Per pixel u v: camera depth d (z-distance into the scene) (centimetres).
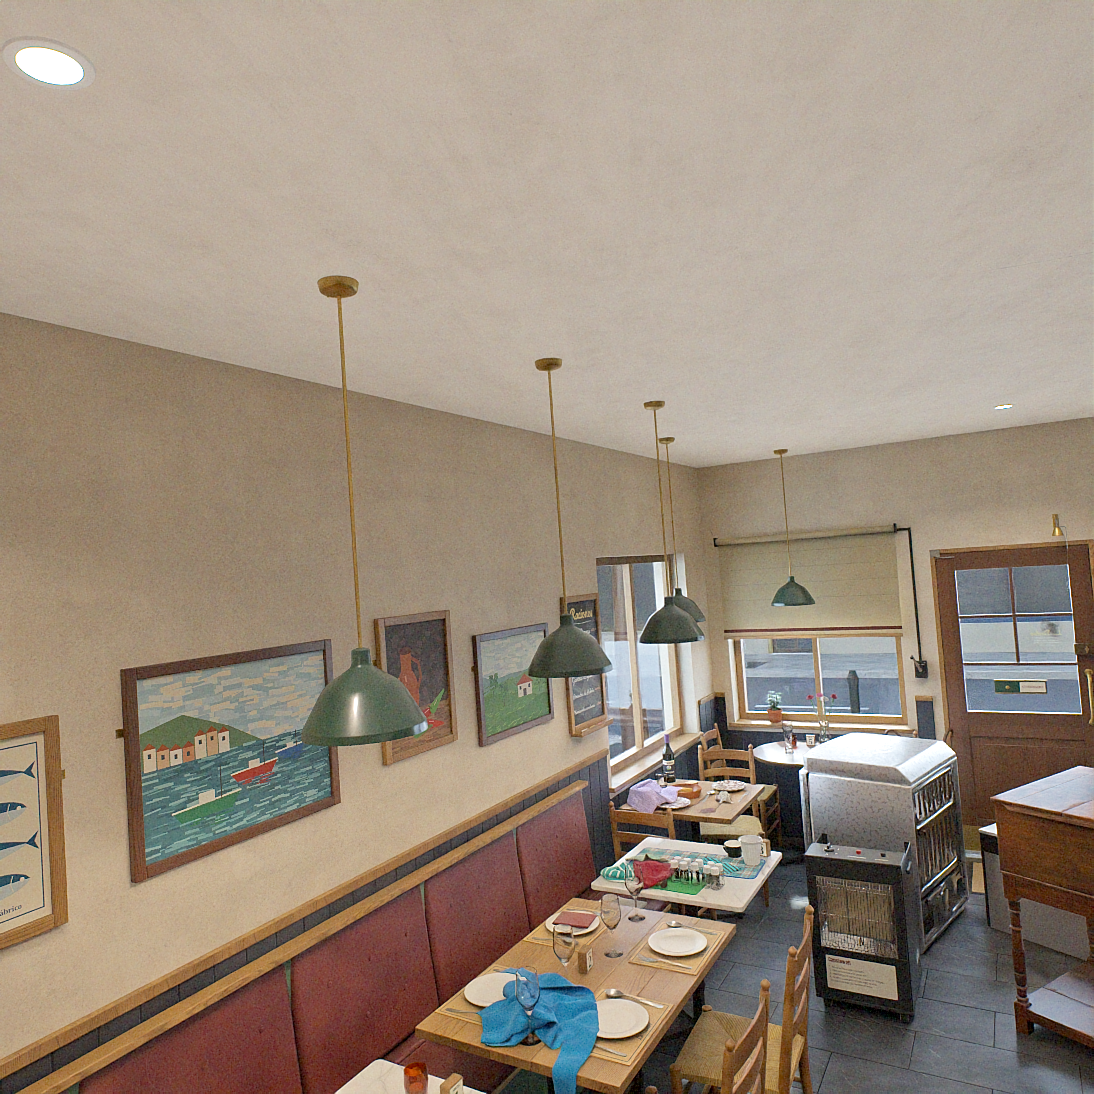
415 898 310.9
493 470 391.9
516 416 384.1
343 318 225.6
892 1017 368.3
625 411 390.5
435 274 197.7
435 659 339.7
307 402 290.1
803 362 315.3
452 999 265.8
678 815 446.1
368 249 180.1
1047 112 141.8
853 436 531.1
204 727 242.0
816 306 244.6
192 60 112.4
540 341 261.5
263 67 114.9
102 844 214.2
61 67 111.2
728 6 108.9
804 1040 285.0
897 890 361.2
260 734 259.4
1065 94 136.4
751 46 117.8
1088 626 518.5
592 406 372.8
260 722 259.8
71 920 205.9
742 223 180.0
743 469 631.3
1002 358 332.3
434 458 352.1
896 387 377.6
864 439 549.4
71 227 159.7
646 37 114.2
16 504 202.3
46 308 202.4
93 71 112.5
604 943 298.8
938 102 136.2
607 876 356.9
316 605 286.2
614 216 171.9
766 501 622.3
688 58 119.6
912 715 570.9
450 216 166.5
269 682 264.1
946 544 559.5
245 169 142.4
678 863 353.6
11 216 153.6
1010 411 472.1
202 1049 227.8
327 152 138.6
